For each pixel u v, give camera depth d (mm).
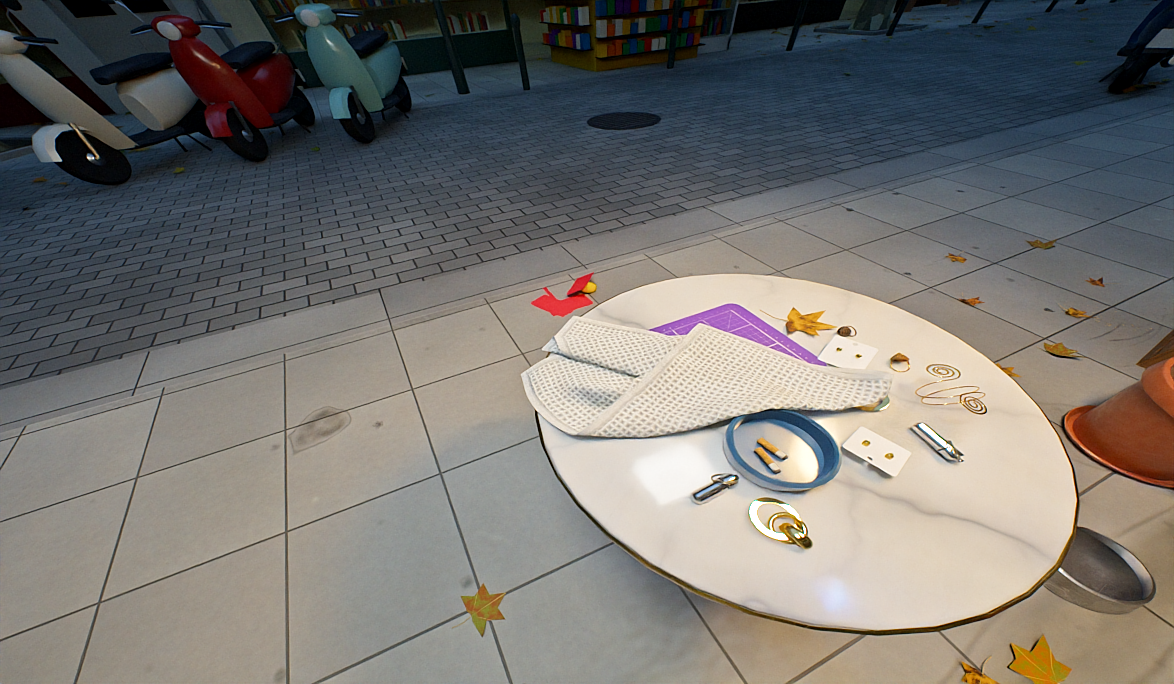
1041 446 392
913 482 373
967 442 400
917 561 325
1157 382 883
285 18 3004
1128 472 996
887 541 337
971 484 369
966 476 374
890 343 507
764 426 419
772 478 355
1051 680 727
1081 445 1038
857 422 424
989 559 323
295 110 3825
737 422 402
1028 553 324
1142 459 948
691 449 412
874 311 554
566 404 461
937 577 316
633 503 373
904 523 347
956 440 402
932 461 387
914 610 301
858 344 493
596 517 368
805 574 322
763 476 357
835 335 523
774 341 517
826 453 386
